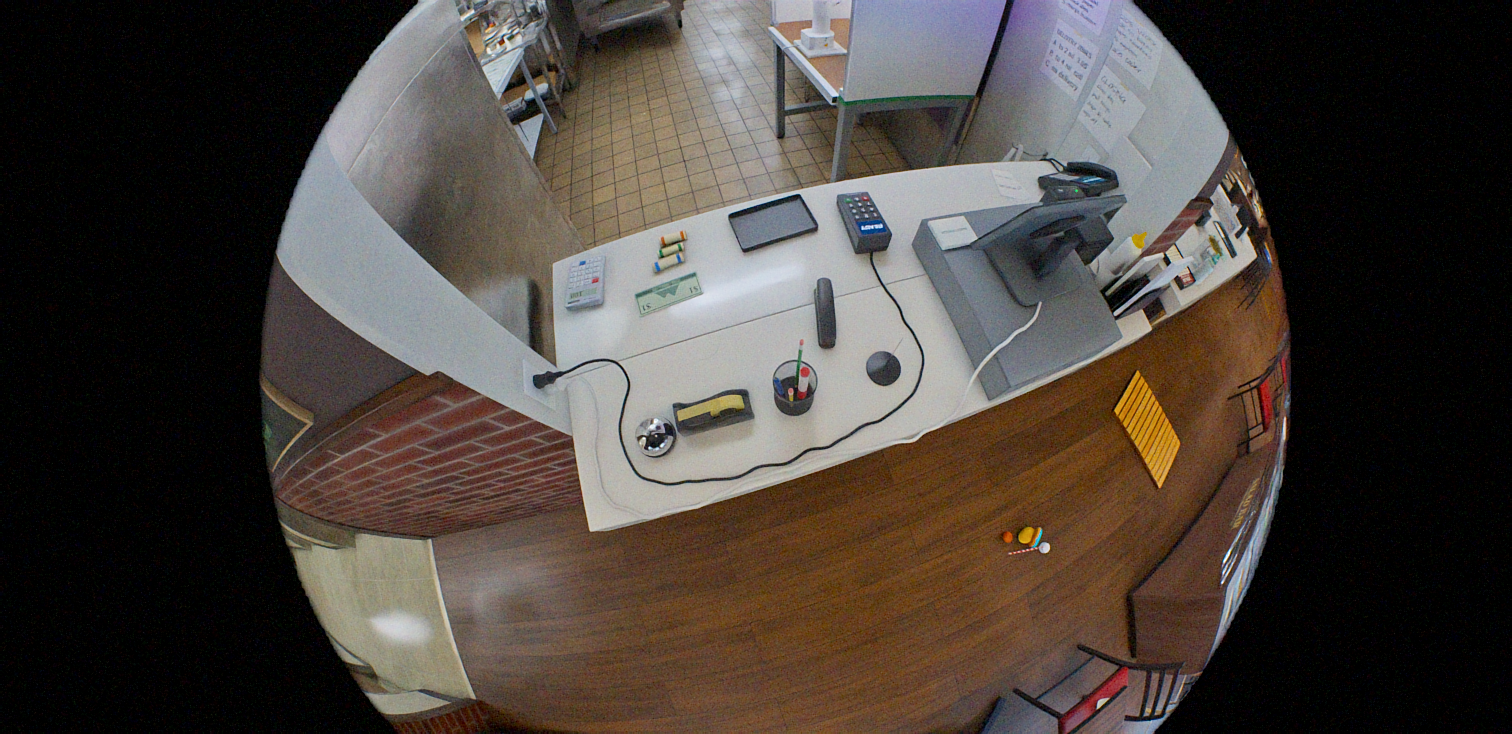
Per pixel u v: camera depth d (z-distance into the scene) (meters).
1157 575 1.213
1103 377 1.742
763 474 0.738
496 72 1.565
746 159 2.265
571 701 1.266
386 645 1.196
